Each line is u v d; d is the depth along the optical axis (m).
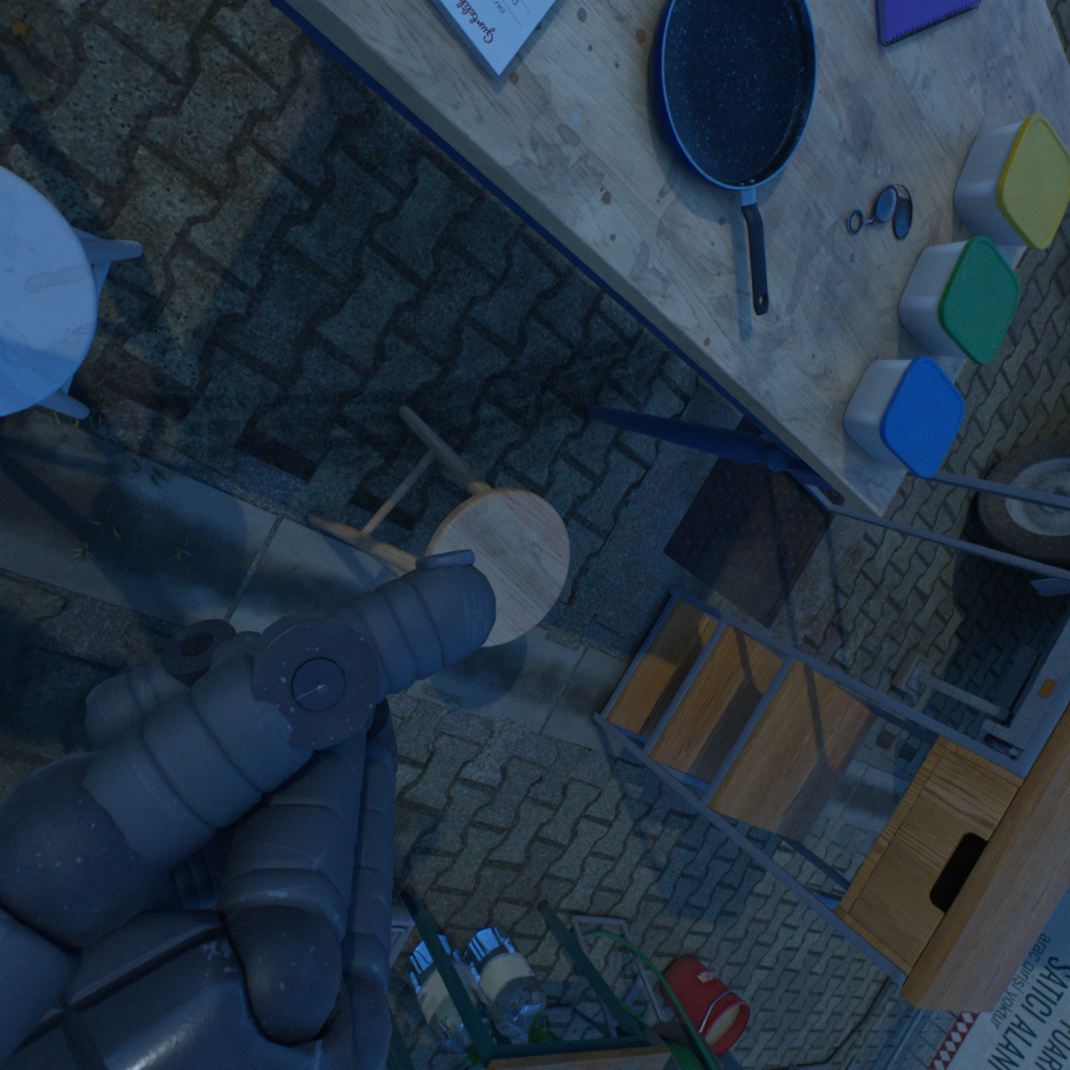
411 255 1.376
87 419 1.186
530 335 1.556
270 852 0.084
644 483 1.851
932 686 2.763
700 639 2.041
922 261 0.925
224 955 0.073
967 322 0.913
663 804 2.297
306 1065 0.071
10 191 0.699
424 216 1.366
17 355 0.742
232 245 1.215
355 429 1.422
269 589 1.430
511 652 1.793
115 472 1.228
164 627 1.348
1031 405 2.776
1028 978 3.534
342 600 1.518
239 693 0.082
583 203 0.662
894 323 0.947
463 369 1.500
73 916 0.071
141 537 1.281
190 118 1.132
